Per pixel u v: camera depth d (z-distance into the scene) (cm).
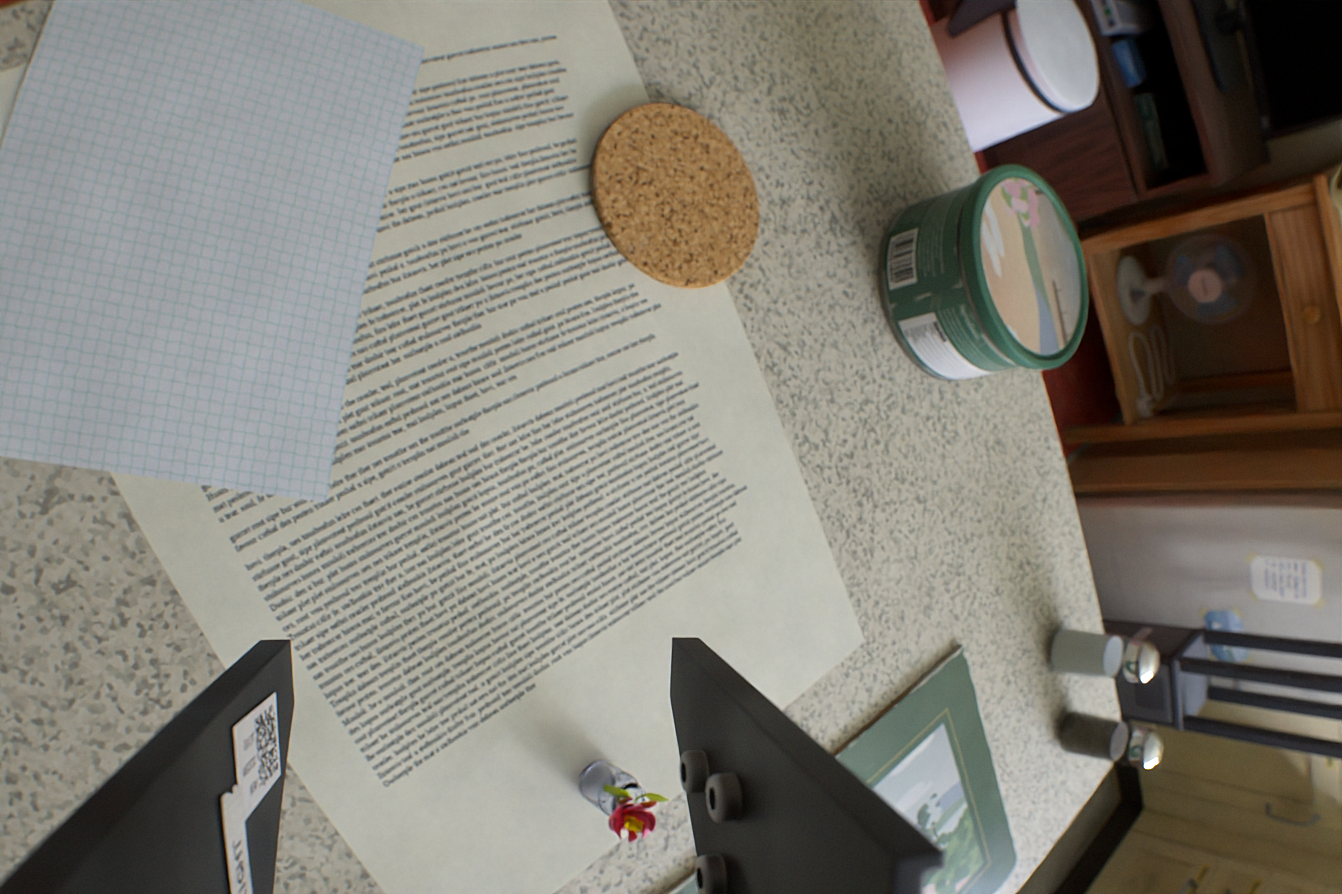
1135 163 139.7
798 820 7.3
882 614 47.4
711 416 39.0
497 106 30.9
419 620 30.9
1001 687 55.7
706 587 39.5
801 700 43.9
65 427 22.3
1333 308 126.2
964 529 51.9
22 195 20.5
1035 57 108.4
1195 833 191.1
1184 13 119.3
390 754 30.4
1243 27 121.6
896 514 47.7
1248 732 131.5
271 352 26.5
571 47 32.7
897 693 48.7
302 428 27.5
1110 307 167.1
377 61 27.5
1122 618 179.0
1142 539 163.8
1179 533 155.7
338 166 27.2
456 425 31.3
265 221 25.8
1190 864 183.0
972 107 122.4
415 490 30.4
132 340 23.4
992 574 54.1
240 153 24.9
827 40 42.2
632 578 36.9
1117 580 174.7
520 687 33.7
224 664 26.3
